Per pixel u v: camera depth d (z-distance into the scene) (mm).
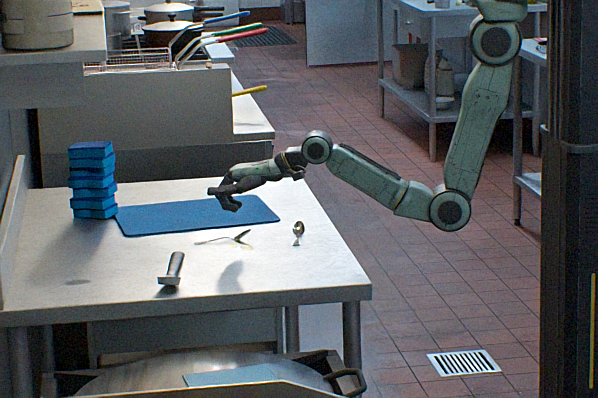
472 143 3119
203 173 4533
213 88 4468
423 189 3165
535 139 8098
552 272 3230
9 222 3096
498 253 6189
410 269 5996
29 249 3235
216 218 3439
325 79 11134
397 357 4958
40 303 2835
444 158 8134
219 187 3174
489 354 4957
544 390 3361
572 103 3039
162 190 3769
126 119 4451
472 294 5631
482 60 3059
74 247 3239
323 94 10442
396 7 10322
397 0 8460
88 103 4421
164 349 4029
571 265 3112
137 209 3554
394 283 5809
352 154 3171
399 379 4750
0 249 2878
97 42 2827
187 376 2556
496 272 5913
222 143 4519
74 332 4596
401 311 5452
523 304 5487
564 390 3193
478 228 6608
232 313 4032
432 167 7913
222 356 2662
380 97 9434
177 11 6400
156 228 3365
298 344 4002
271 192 3705
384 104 9941
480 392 4613
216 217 3449
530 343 5053
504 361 4885
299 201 3598
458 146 3124
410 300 5582
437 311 5438
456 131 3121
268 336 4065
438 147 8440
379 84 9416
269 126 4611
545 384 3349
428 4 8099
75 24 3154
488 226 6637
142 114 4454
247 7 15200
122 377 2571
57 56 2712
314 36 11661
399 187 3164
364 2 11674
